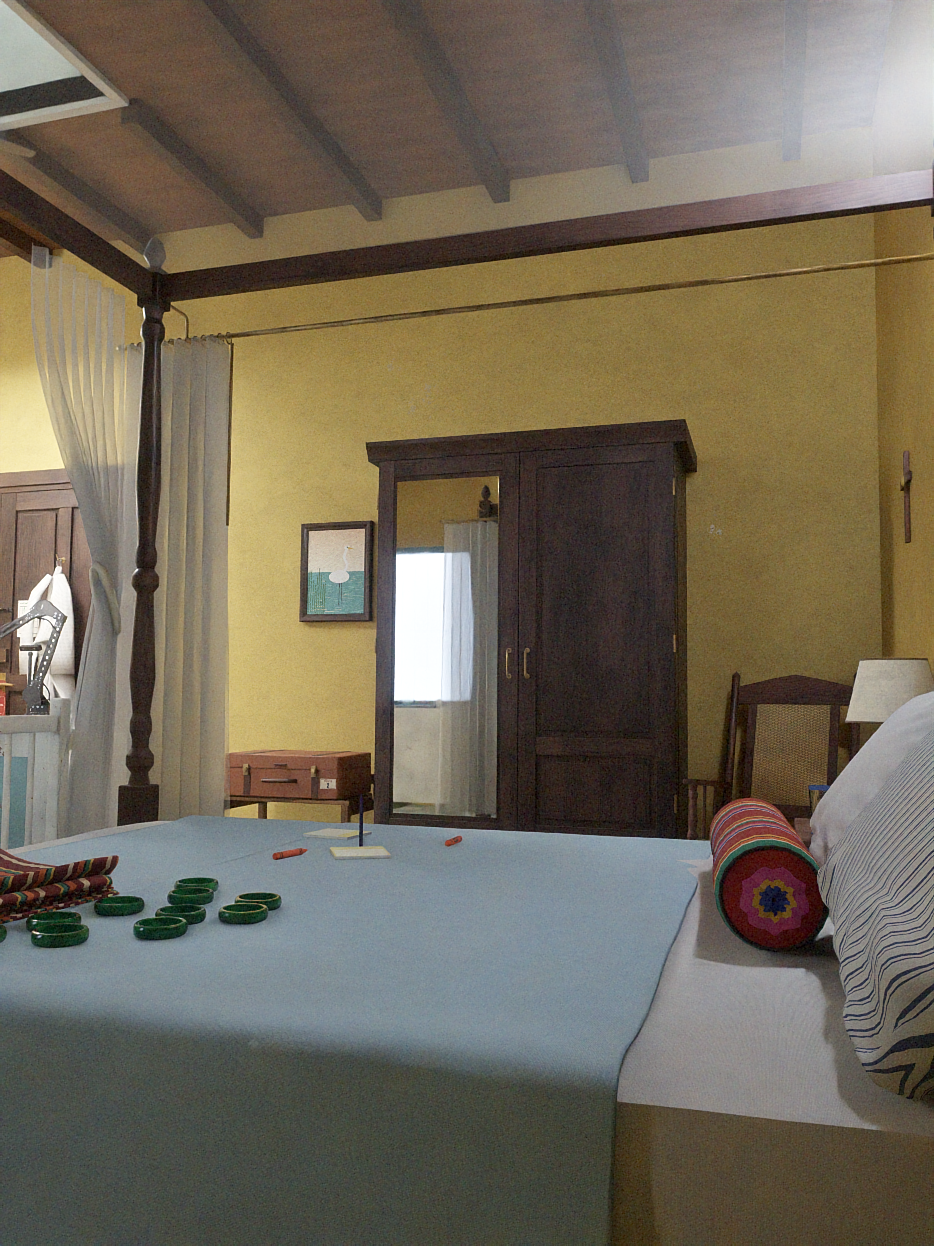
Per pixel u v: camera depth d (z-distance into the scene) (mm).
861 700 2680
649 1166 841
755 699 4326
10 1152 1002
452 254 2573
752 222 2352
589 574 4189
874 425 4455
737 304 4672
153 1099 972
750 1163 817
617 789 4094
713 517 4640
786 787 4129
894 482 3868
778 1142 814
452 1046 921
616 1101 849
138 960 1232
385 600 4456
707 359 4697
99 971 1180
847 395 4498
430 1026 974
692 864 1992
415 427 5122
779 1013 1069
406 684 4401
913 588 3385
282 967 1206
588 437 4210
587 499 4213
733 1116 831
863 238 4522
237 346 5472
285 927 1415
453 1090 888
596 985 1143
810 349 4560
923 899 928
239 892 1664
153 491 2799
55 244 5824
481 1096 880
